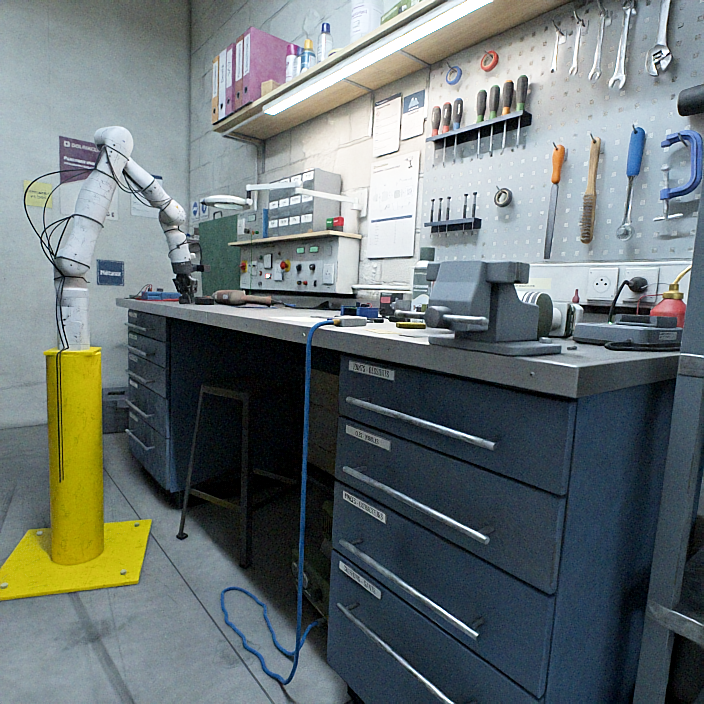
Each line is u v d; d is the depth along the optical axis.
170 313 1.709
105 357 3.336
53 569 1.551
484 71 1.505
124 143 1.545
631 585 0.857
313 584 1.381
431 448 0.838
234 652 1.254
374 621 0.958
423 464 0.837
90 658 1.208
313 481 2.391
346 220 2.107
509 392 0.698
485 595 0.745
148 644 1.266
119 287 3.336
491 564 0.742
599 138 1.213
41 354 3.093
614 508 0.761
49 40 2.913
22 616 1.345
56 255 1.497
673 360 0.776
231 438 2.143
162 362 1.951
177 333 1.933
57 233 3.066
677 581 0.721
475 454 0.750
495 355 0.660
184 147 3.494
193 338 1.977
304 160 2.346
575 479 0.659
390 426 0.900
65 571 1.544
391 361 0.894
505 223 1.468
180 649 1.254
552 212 1.312
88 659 1.204
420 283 1.186
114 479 2.323
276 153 2.551
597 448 0.691
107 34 3.101
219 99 2.400
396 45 1.503
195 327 1.977
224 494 2.169
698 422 0.687
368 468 0.955
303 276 2.171
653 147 1.146
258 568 1.640
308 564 1.418
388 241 1.893
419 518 0.850
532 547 0.678
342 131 2.105
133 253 3.366
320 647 1.287
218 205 2.037
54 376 1.502
